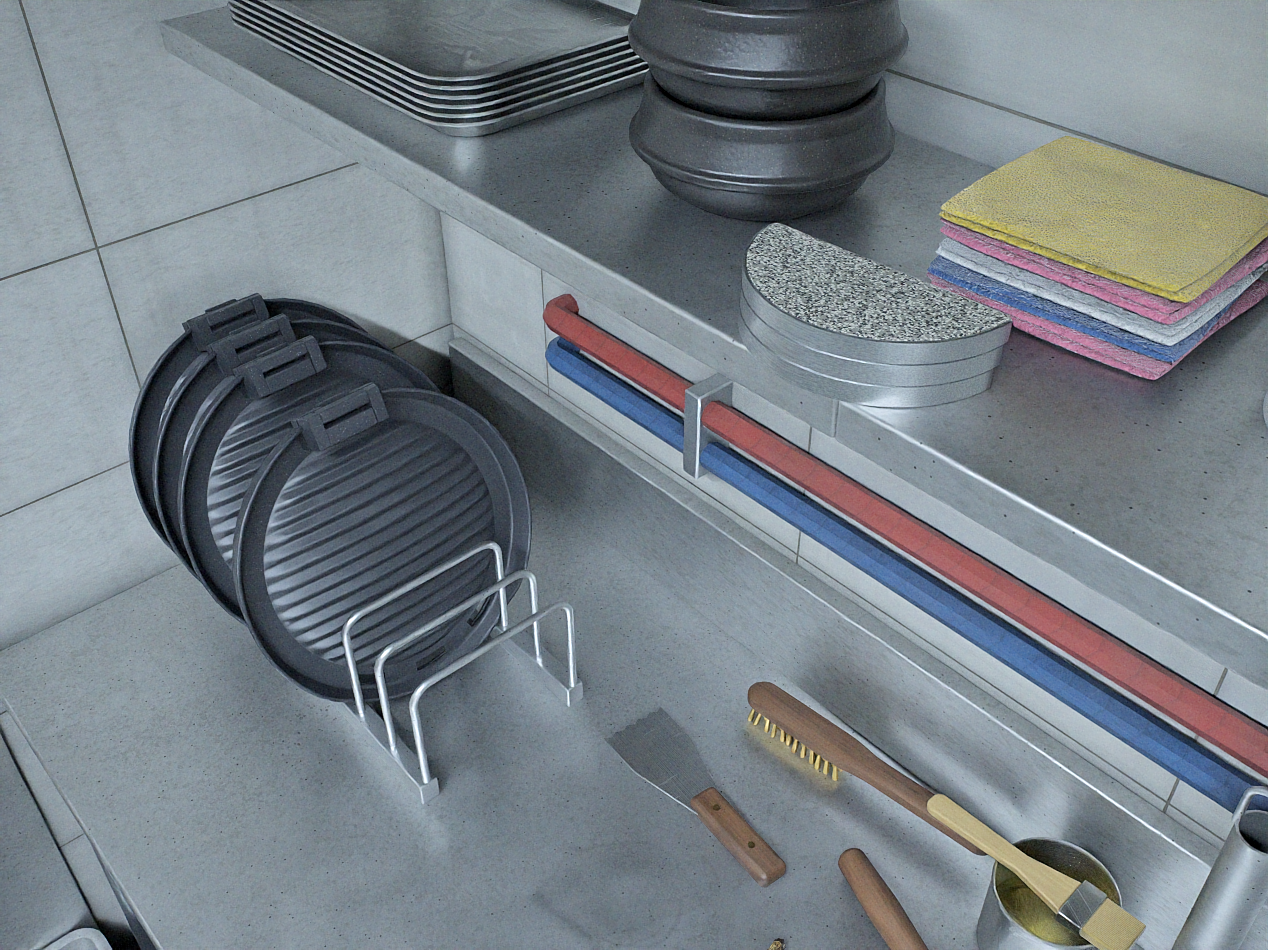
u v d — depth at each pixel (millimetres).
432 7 1016
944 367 602
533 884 1088
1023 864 995
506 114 866
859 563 1074
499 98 855
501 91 850
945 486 591
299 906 1073
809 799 1159
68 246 1182
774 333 626
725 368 683
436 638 1268
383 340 1501
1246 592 509
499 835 1129
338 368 1276
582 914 1065
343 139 920
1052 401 619
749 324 649
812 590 1184
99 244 1202
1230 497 558
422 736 1107
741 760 1196
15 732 1403
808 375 622
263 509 1135
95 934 1586
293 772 1188
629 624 1344
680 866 1102
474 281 1474
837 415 632
